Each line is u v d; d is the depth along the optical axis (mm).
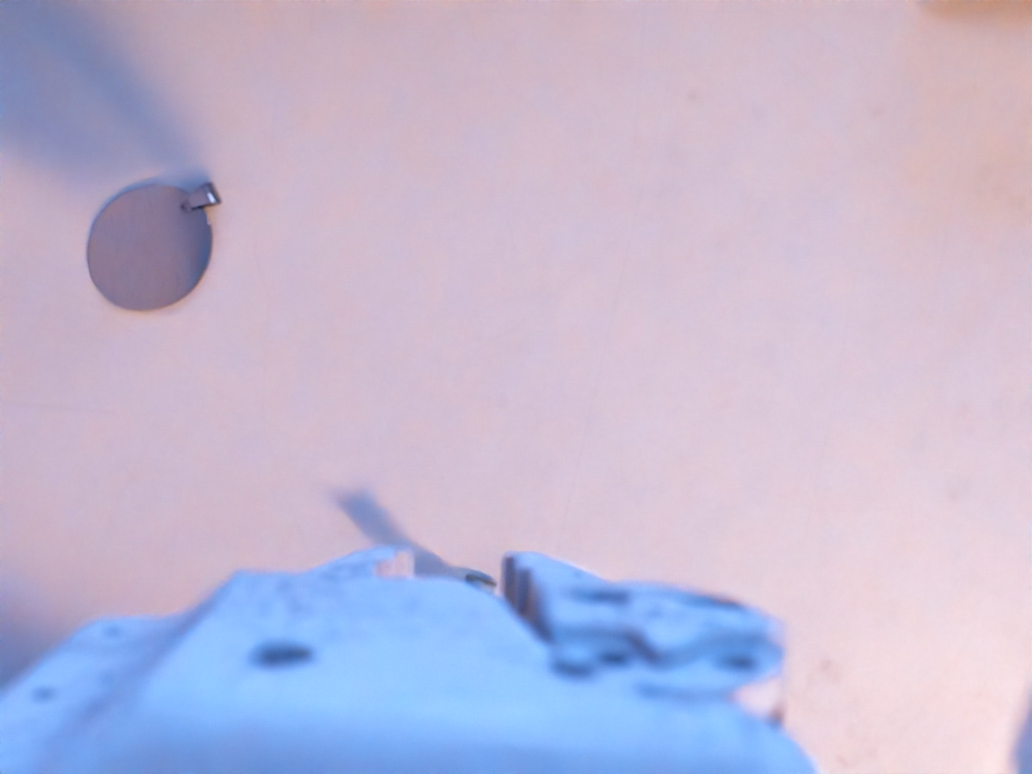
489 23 229
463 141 232
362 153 232
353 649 64
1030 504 247
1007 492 247
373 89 230
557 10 229
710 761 56
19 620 244
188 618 77
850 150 235
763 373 241
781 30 231
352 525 243
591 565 246
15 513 241
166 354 237
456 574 246
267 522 243
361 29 228
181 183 232
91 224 232
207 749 55
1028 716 255
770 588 248
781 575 248
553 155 233
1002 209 238
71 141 230
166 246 232
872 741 254
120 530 242
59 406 238
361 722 55
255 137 231
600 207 235
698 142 234
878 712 253
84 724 62
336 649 64
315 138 231
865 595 249
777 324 240
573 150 233
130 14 227
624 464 243
